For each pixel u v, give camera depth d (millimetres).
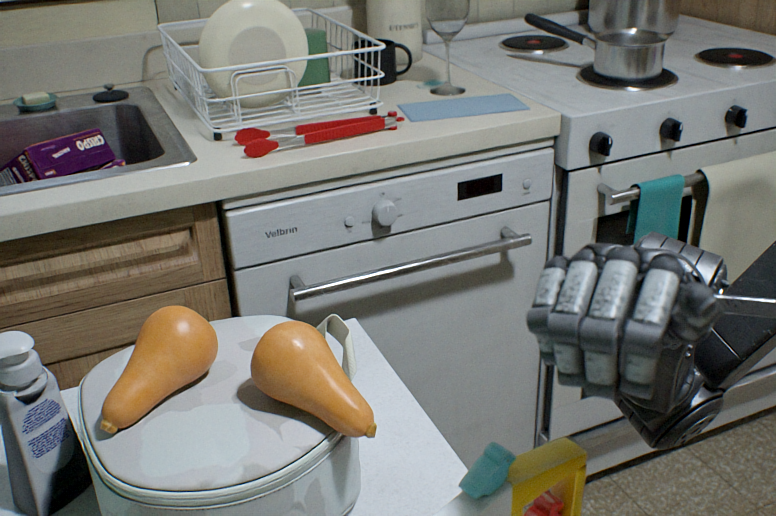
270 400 678
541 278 437
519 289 1531
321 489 662
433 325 1480
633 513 1774
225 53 1315
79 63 1609
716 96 1489
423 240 1391
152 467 617
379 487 755
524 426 1699
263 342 655
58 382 1245
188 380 684
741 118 1500
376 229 1337
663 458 1926
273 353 646
